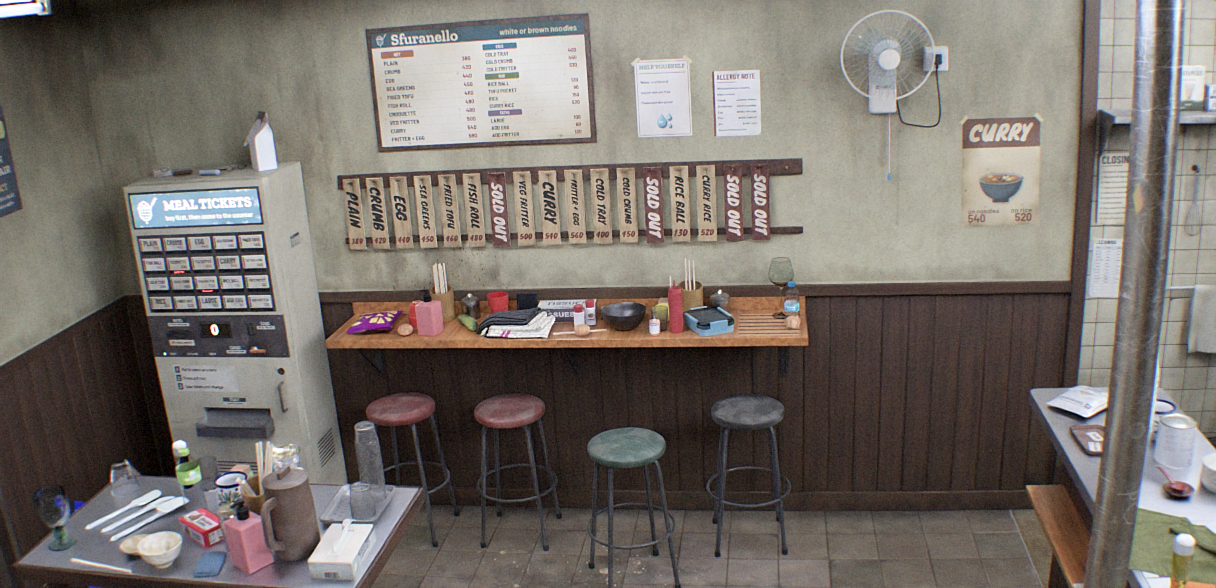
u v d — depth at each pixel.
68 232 4.254
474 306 4.293
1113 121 3.597
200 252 4.107
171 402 4.357
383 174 4.272
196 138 4.373
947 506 4.337
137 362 4.763
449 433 4.613
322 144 4.292
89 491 4.353
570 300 4.283
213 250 4.097
